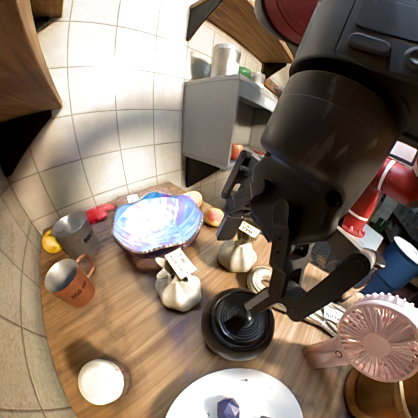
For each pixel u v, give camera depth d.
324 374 0.143
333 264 0.057
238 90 0.379
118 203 0.452
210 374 0.143
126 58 0.282
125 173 0.510
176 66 0.418
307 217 0.073
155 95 0.436
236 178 0.143
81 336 0.147
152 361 0.155
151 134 0.516
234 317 0.161
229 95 0.404
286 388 0.125
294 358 0.175
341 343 0.117
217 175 1.007
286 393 0.119
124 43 0.244
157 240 0.357
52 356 0.096
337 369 0.146
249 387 0.134
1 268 0.096
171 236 0.377
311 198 0.072
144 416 0.084
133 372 0.133
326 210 0.064
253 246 0.403
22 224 0.213
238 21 0.340
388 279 0.757
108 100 0.326
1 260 0.103
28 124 0.167
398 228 1.642
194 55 0.433
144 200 0.391
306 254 0.092
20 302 0.111
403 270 0.649
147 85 0.391
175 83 0.462
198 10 0.264
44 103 0.136
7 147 0.141
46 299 0.166
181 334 0.201
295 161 0.058
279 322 0.233
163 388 0.125
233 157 0.598
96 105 0.306
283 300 0.085
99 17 0.136
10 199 0.176
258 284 0.277
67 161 0.316
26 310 0.116
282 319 0.239
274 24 0.082
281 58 0.603
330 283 0.056
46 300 0.164
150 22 0.241
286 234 0.079
